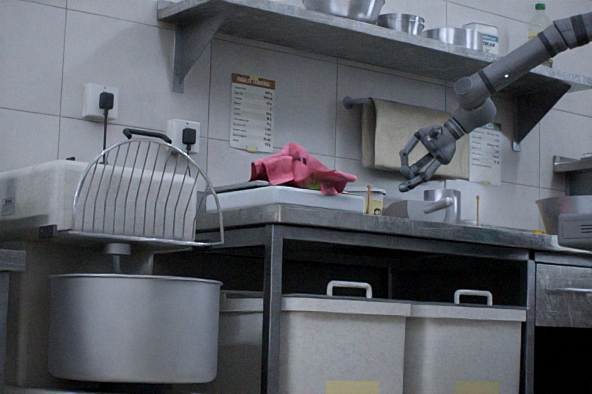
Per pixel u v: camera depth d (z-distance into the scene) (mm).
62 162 2642
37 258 2751
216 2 3166
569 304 3370
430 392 3017
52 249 2775
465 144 3915
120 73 3282
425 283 3602
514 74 3256
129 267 2891
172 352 2501
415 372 3049
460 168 3894
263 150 3541
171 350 2500
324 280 3641
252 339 2903
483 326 3134
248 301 2908
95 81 3235
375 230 2906
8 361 2751
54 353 2555
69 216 2630
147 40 3341
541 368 3658
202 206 3382
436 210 3109
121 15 3297
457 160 3889
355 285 2912
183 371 2513
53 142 3147
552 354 3630
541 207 3765
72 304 2521
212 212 2959
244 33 3475
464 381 3080
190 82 3414
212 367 2597
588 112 4436
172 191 2790
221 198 3075
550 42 3215
